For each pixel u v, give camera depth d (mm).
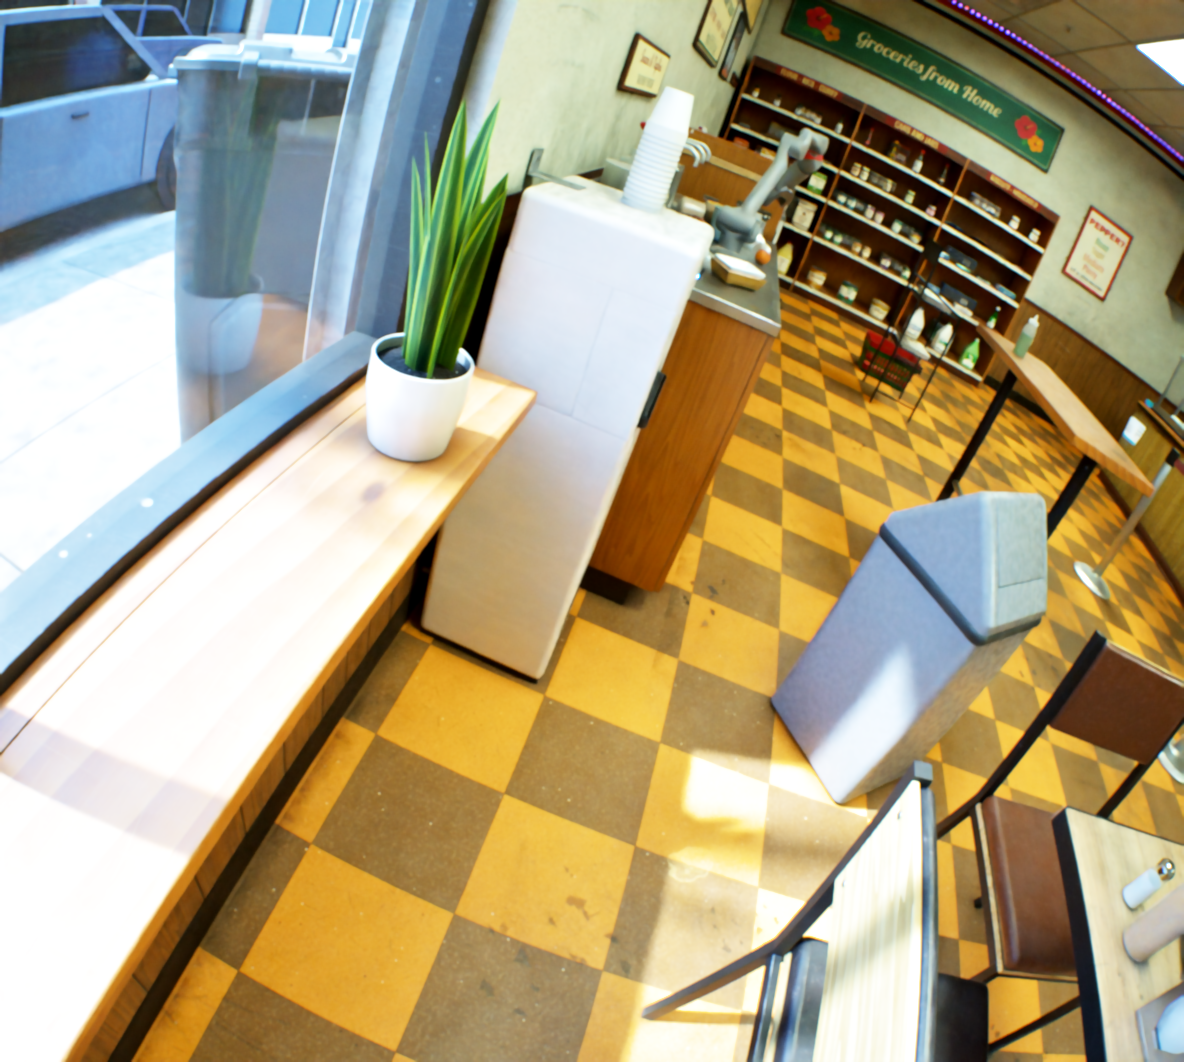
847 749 1619
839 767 1640
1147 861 721
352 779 1341
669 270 1128
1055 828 771
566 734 1612
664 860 1411
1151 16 2469
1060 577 3277
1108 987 540
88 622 540
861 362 4847
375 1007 988
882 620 1535
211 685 548
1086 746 2155
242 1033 859
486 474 1426
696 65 2664
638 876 1364
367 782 1348
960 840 1653
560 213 1122
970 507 1317
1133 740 1072
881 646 1536
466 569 1566
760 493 2820
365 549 745
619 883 1339
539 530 1462
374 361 826
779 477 2990
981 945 1377
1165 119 3896
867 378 4730
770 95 5566
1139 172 4706
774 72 5105
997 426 5208
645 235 1110
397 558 750
